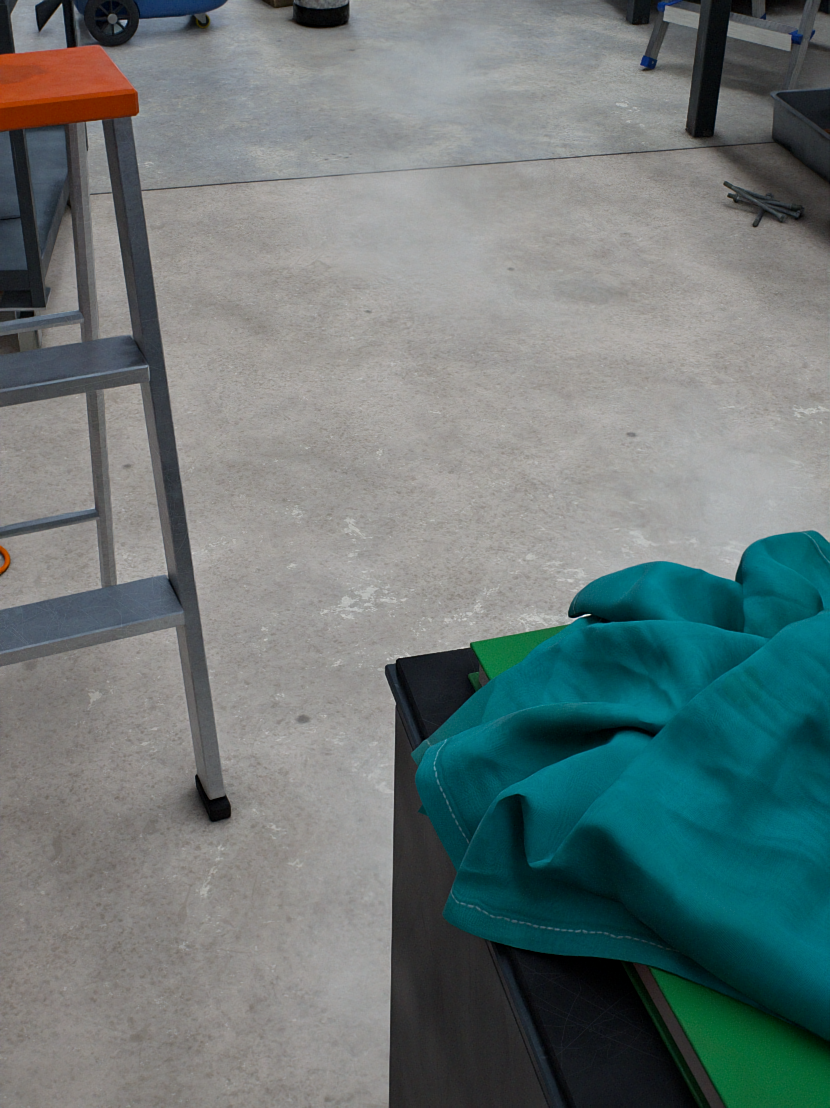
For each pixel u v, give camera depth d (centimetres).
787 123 401.1
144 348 173.5
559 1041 50.6
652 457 273.7
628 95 439.4
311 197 370.9
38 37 474.1
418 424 281.7
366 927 182.8
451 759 57.7
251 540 249.5
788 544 65.8
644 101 435.3
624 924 52.1
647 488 265.1
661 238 354.8
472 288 330.3
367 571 243.0
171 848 192.7
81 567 242.3
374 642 228.1
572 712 56.4
